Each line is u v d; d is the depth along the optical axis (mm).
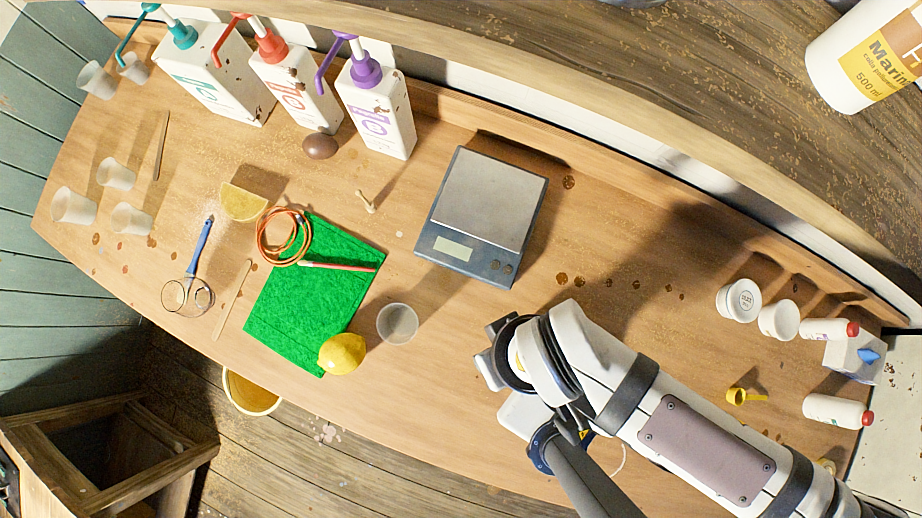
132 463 1265
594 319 692
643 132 204
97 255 712
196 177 740
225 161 745
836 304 690
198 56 524
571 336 198
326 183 735
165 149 753
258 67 526
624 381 186
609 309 695
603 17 188
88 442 1188
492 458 651
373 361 680
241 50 586
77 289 1045
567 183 734
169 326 688
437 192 686
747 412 656
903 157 179
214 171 742
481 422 662
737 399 651
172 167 745
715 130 177
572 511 1420
